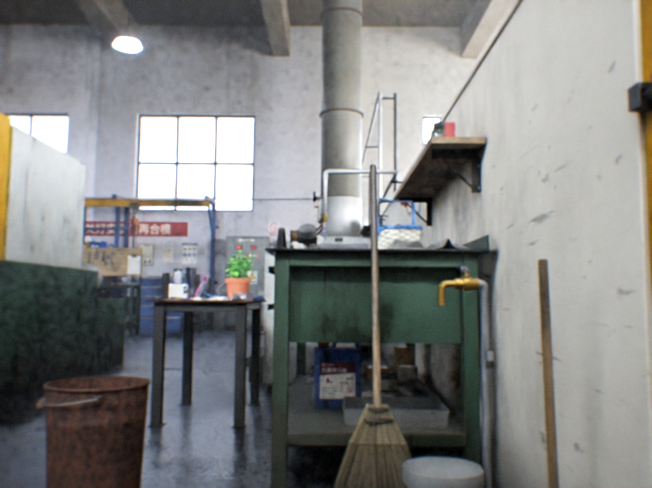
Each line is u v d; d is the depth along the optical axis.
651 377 1.071
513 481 1.843
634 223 1.123
